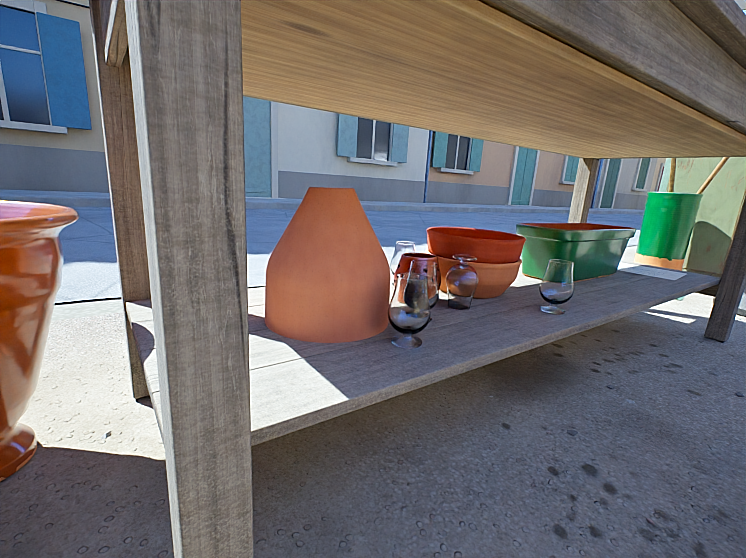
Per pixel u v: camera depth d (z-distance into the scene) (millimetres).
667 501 634
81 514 544
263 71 636
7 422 585
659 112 750
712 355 1265
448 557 513
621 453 746
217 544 331
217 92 249
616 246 1266
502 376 1029
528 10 404
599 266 1239
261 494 598
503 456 718
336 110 941
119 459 649
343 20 416
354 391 483
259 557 498
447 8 374
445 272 915
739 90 840
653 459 734
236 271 285
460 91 685
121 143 698
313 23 429
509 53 483
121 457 654
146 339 595
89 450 666
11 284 508
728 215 2242
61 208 642
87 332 1141
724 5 600
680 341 1374
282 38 481
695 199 2164
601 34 487
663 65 605
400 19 405
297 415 428
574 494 636
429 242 965
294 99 842
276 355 568
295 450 699
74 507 554
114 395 834
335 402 457
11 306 516
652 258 2295
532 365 1105
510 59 505
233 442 317
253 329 660
